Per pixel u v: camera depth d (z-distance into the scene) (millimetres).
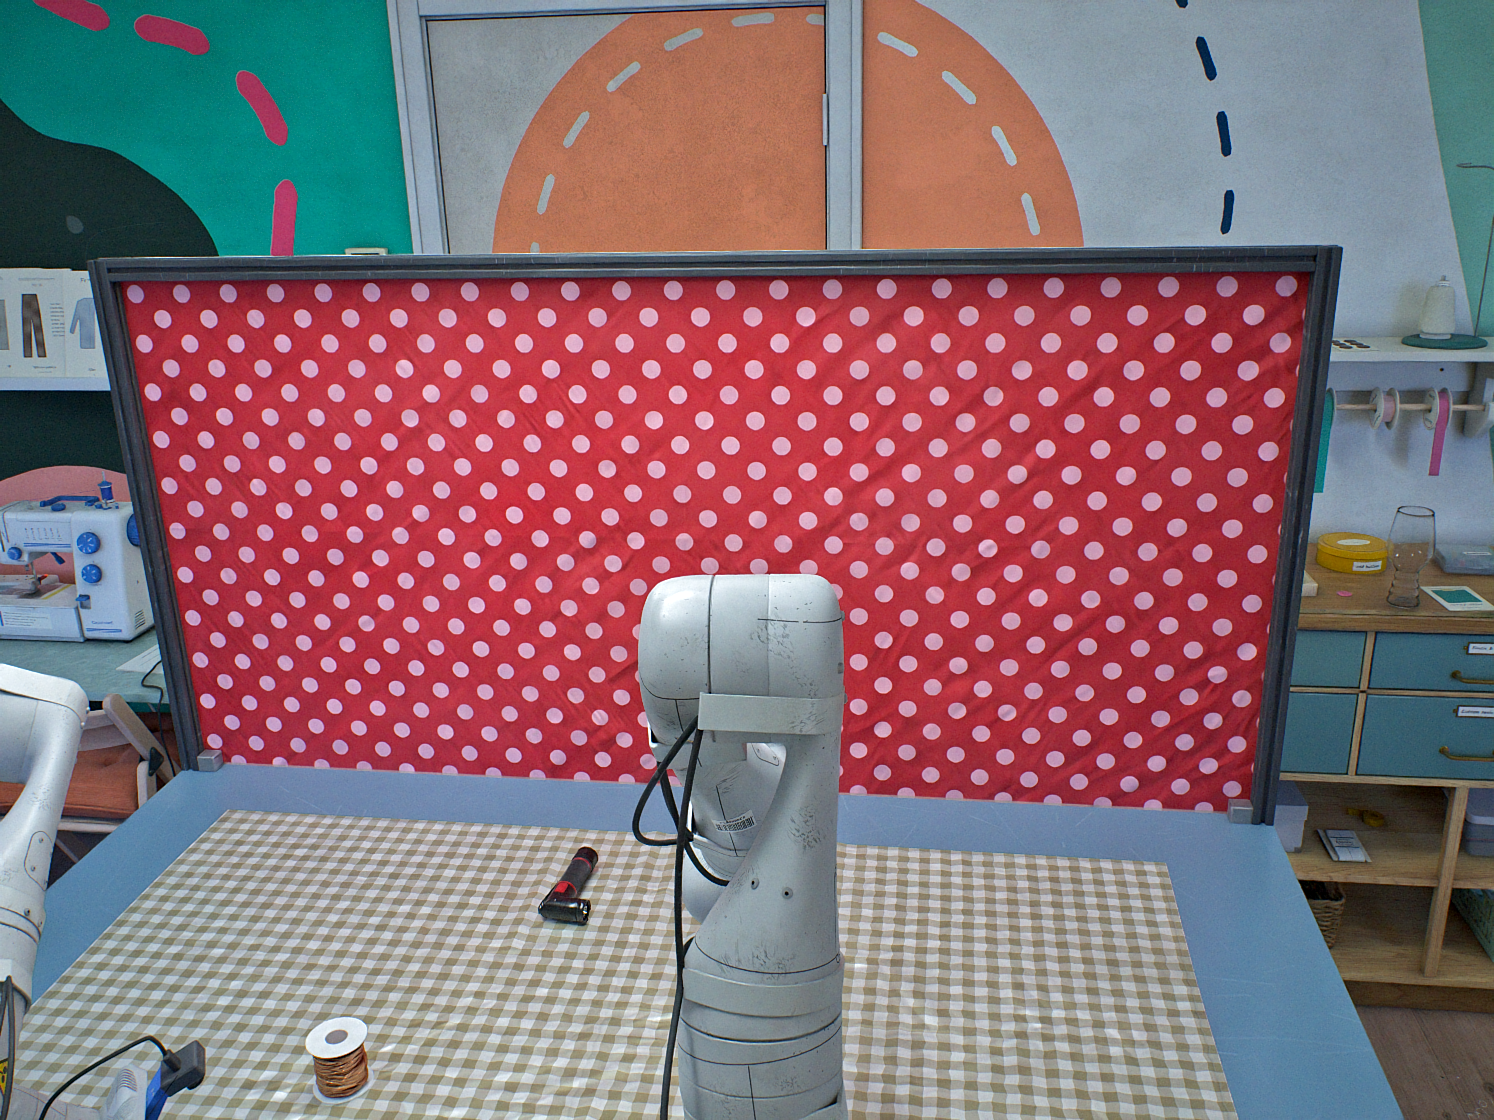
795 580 696
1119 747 1921
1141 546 1818
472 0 2708
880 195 2738
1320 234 2646
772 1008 680
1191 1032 1484
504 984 1598
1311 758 2554
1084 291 1717
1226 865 1803
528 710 2046
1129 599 1845
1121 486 1794
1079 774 1945
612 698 2018
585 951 1656
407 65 2769
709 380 1830
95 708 3433
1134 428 1766
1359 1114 1360
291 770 2136
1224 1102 1380
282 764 2147
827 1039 699
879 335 1775
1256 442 1748
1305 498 1734
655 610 681
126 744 2830
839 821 1940
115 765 2730
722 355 1815
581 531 1933
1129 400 1755
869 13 2625
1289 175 2618
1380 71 2535
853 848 1867
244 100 2854
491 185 2846
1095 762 1935
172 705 2105
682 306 1801
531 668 2021
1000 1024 1505
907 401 1799
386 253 2905
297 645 2069
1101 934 1661
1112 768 1934
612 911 1736
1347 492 2808
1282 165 2613
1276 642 1804
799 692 669
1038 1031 1492
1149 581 1833
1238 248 1645
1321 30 2525
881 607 1904
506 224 2869
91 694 2651
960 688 1927
